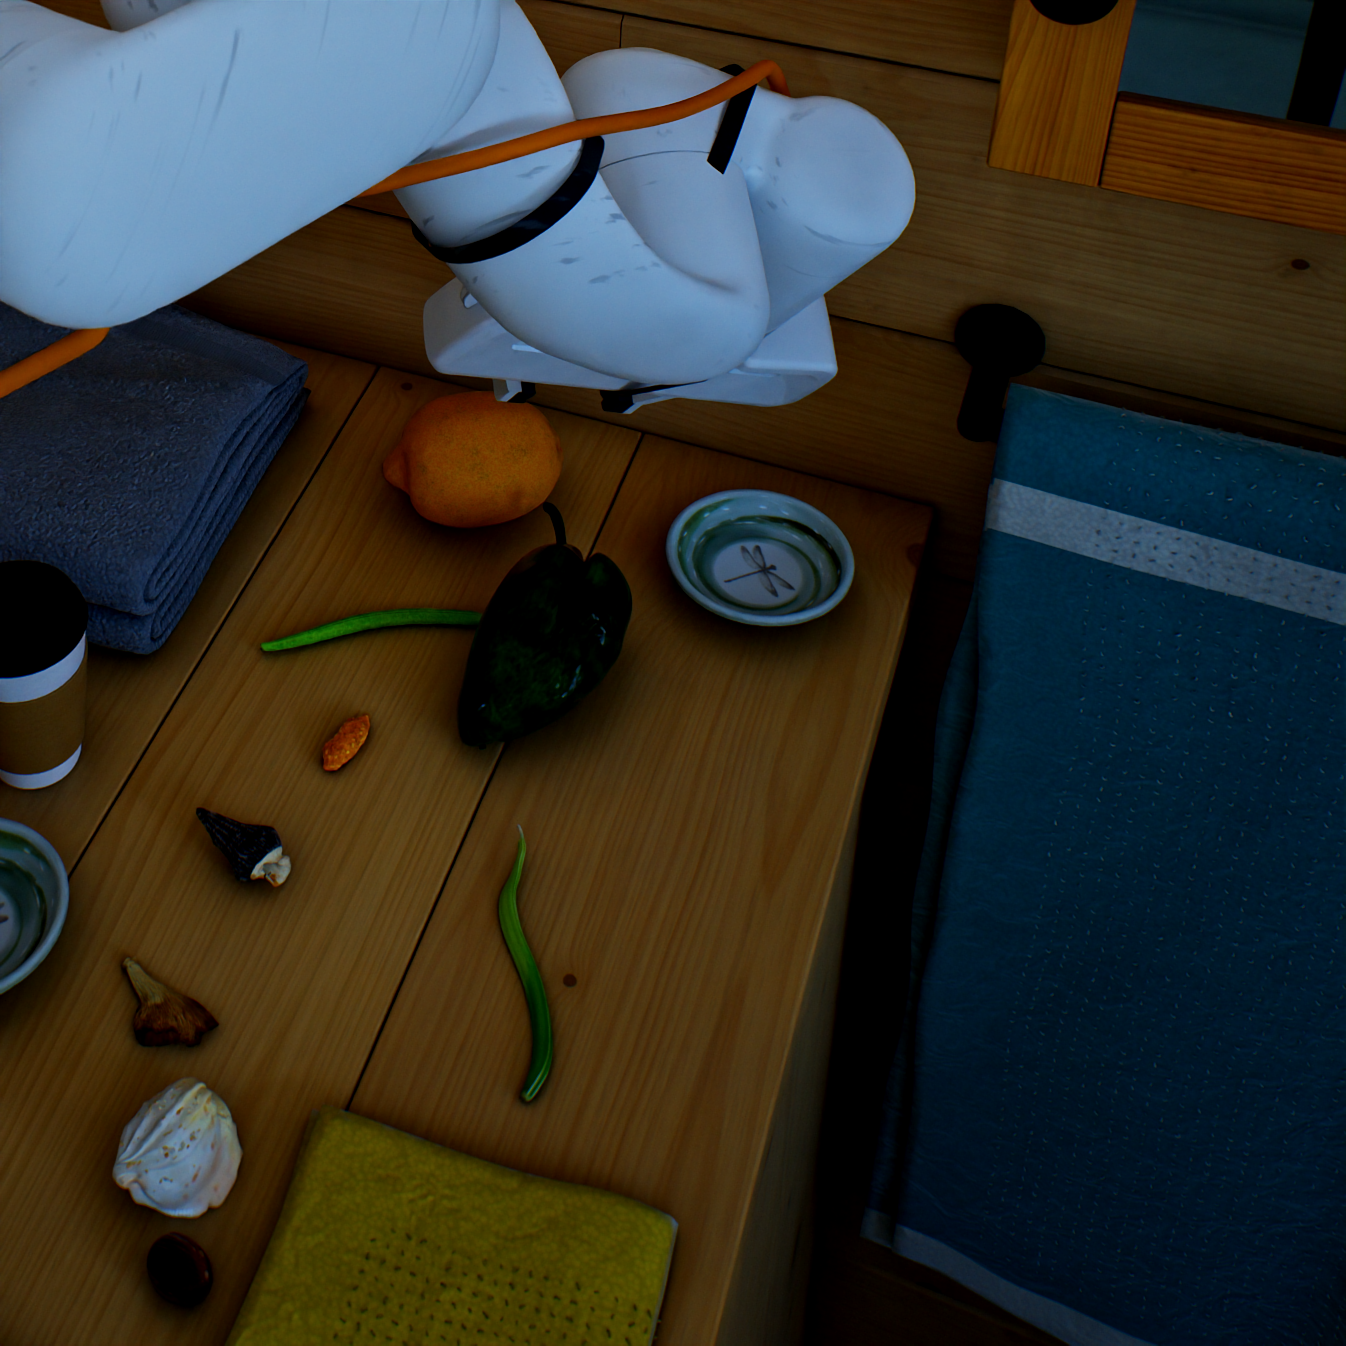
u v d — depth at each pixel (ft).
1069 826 3.960
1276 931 3.900
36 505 3.801
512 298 2.782
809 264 3.102
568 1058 3.225
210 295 4.550
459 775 3.625
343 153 2.198
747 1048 3.233
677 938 3.376
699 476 4.170
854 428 4.080
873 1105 5.088
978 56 3.574
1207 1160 4.263
